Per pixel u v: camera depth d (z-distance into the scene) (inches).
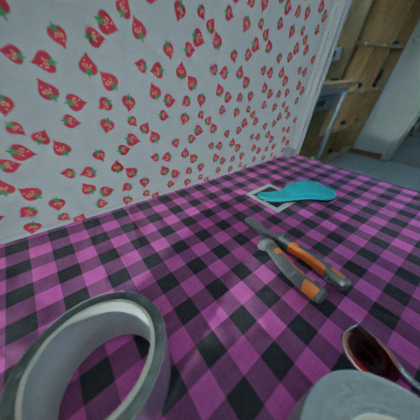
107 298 7.85
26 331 9.29
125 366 8.30
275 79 20.73
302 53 21.37
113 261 12.33
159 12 12.46
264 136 24.05
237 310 10.17
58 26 10.39
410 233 15.78
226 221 15.92
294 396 7.83
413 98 95.90
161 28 12.85
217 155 20.73
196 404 7.52
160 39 13.06
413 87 94.93
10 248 12.99
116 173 15.22
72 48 10.96
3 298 10.46
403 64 95.05
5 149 11.26
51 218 14.13
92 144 13.41
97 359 8.47
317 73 23.57
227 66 16.72
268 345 9.05
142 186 17.07
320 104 64.50
